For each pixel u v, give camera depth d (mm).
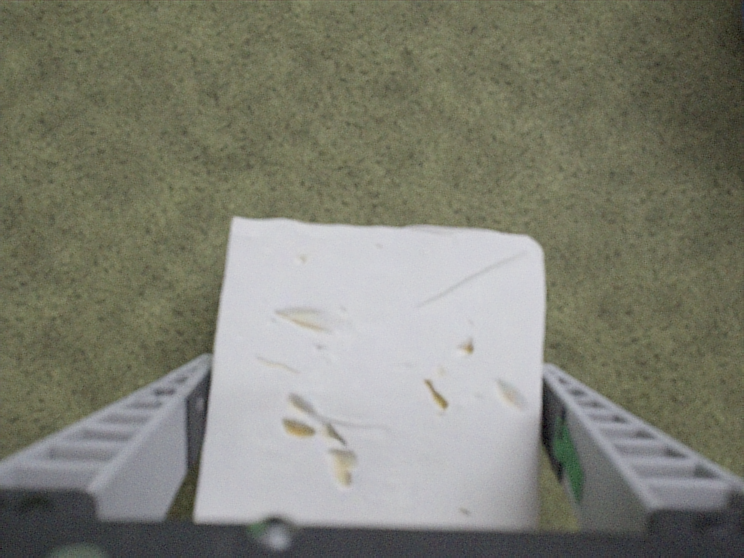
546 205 232
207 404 192
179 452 171
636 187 233
